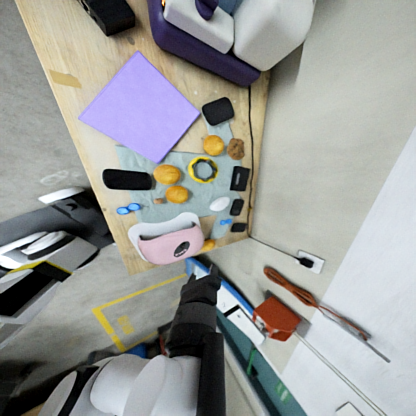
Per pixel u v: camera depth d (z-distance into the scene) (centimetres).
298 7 23.0
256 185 62.1
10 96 63.8
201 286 31.8
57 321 110.4
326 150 37.8
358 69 29.8
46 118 71.4
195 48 28.3
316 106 37.4
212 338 20.6
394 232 31.1
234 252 92.7
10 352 101.2
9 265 61.3
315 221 44.6
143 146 33.2
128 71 27.5
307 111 39.3
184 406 15.0
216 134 42.8
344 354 47.1
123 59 27.3
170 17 22.8
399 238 30.7
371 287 36.8
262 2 21.9
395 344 35.5
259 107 47.6
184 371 17.2
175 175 37.6
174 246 38.4
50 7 21.4
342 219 38.5
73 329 119.7
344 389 50.1
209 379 16.4
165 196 41.5
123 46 26.6
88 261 53.7
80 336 125.4
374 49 27.5
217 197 52.2
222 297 108.8
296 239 51.8
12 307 35.1
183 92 34.5
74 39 23.5
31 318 34.8
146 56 28.8
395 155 28.4
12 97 64.2
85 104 26.8
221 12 24.5
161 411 13.8
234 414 131.9
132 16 24.6
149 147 33.9
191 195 46.0
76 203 74.8
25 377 103.1
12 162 70.9
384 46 26.5
